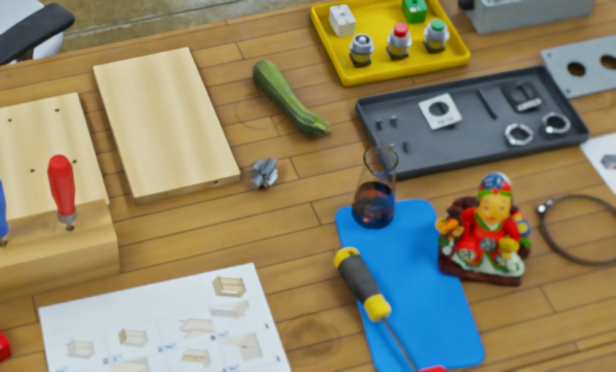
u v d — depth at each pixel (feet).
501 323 4.415
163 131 5.149
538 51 5.557
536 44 5.594
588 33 5.645
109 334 4.421
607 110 5.249
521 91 5.340
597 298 4.488
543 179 4.951
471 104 5.286
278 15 5.805
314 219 4.819
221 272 4.626
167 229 4.799
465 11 5.779
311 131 5.092
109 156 5.115
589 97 5.314
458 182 4.951
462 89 5.359
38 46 6.755
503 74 5.371
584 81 5.354
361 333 4.398
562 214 4.805
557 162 5.021
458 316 4.429
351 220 4.794
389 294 4.513
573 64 5.482
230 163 4.996
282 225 4.800
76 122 5.205
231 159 5.013
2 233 4.377
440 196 4.895
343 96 5.360
